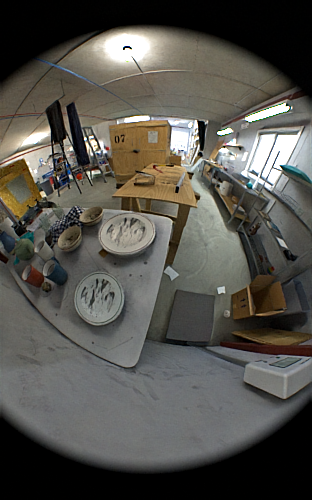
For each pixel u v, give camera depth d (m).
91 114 1.846
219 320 0.829
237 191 2.087
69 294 0.333
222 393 0.079
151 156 2.078
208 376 0.172
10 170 1.265
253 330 0.630
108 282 0.347
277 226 0.875
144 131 1.562
